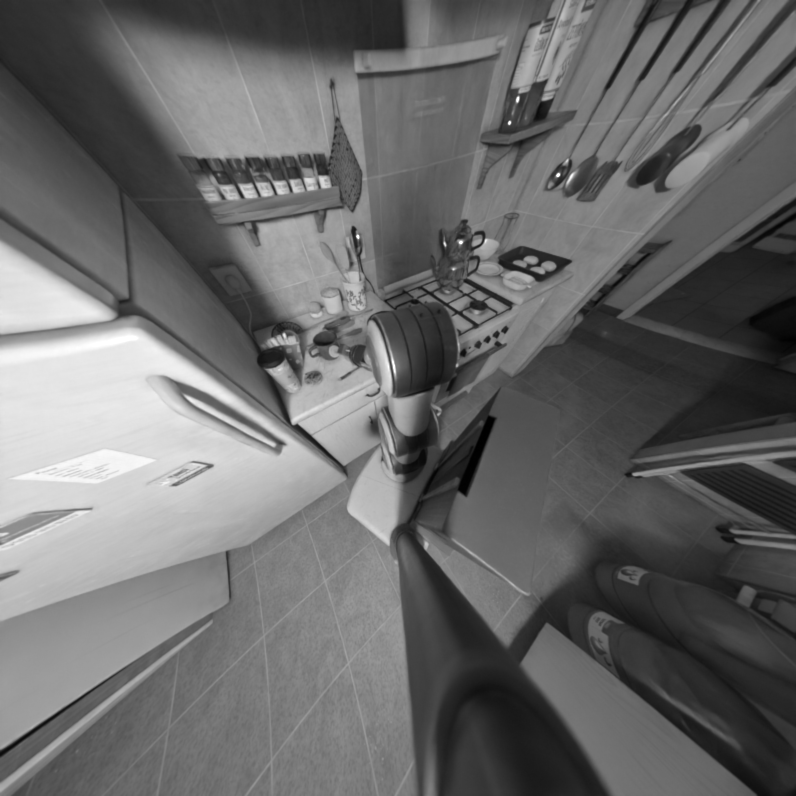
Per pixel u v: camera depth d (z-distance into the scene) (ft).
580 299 3.961
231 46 1.683
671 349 6.507
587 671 2.432
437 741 0.194
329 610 3.379
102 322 0.866
